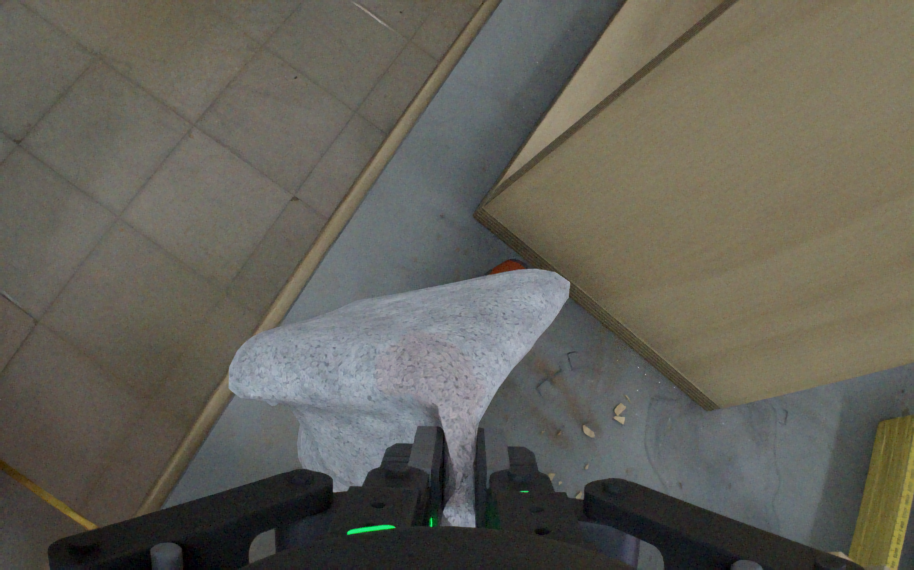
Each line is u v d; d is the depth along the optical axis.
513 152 0.471
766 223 0.329
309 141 1.319
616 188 0.364
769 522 0.471
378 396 0.202
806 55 0.256
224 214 1.225
